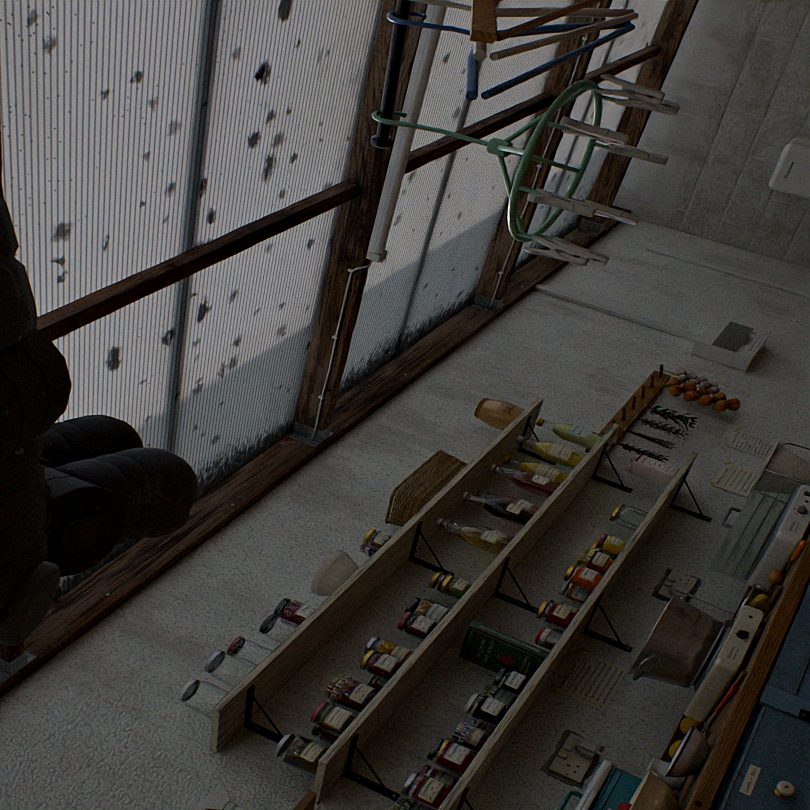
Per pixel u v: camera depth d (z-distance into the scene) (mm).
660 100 1148
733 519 3750
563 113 4113
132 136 2151
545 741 2807
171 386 2859
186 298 2676
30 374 81
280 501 3511
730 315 5155
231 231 2674
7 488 82
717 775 2155
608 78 1160
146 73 2083
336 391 3607
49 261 2143
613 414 4243
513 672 2757
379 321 3946
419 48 2731
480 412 3915
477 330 4651
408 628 2890
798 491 3169
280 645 2712
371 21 2709
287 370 3466
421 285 4125
